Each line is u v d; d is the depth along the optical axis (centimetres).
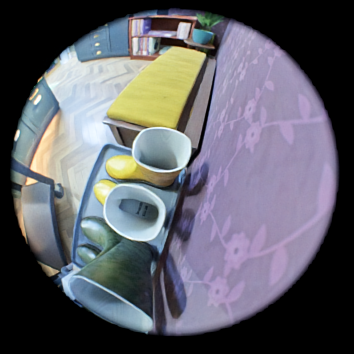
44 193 50.0
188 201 41.4
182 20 72.2
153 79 48.3
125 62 120.4
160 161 40.7
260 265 6.3
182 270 21.5
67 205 68.5
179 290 17.2
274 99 9.8
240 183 15.0
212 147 33.5
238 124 20.0
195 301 10.7
